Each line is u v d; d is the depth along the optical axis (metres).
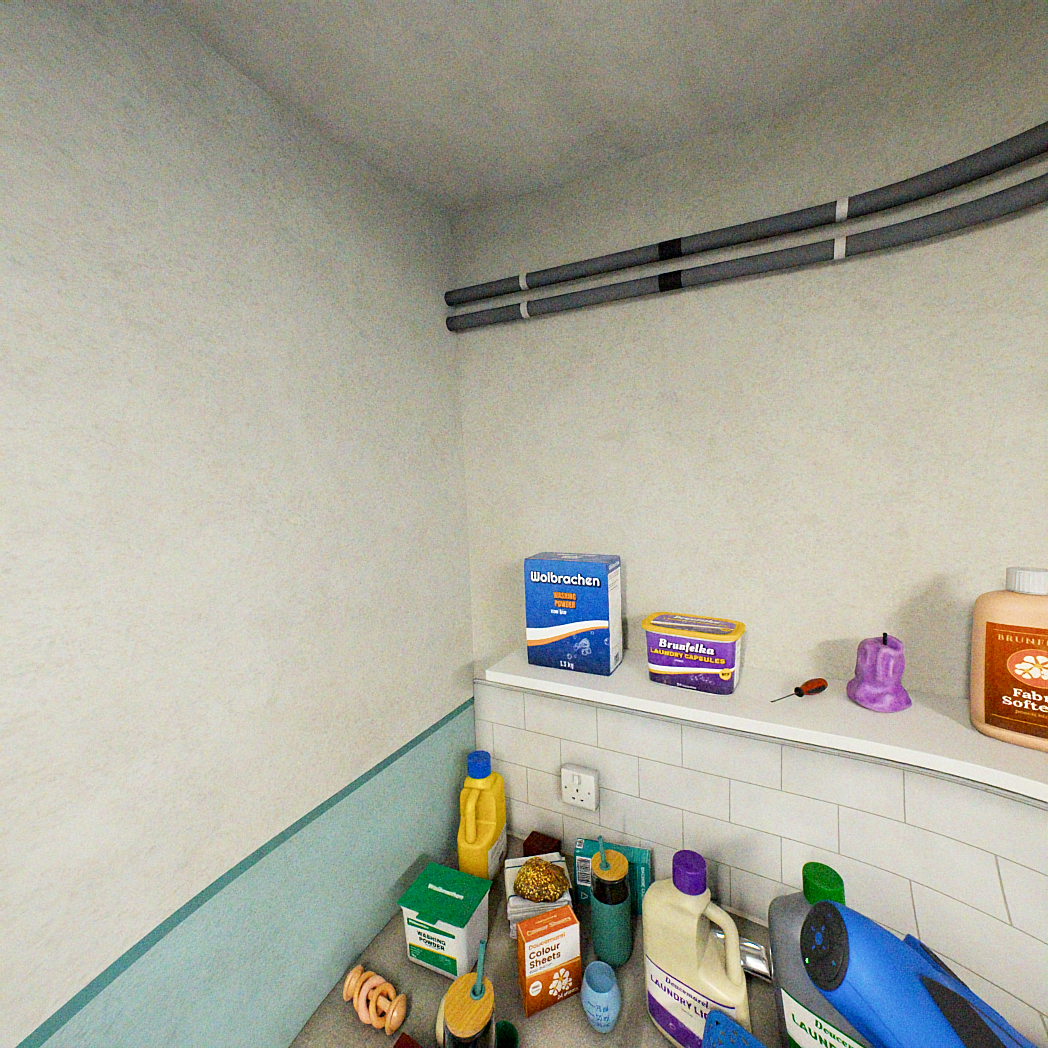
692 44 0.834
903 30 0.891
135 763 0.747
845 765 1.048
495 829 1.285
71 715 0.688
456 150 1.058
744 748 1.135
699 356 1.099
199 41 0.832
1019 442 0.889
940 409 0.927
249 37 0.819
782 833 1.118
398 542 1.189
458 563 1.388
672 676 1.022
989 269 0.886
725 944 0.919
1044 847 0.943
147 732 0.757
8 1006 0.702
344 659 1.063
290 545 0.950
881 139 0.932
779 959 0.926
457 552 1.383
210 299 0.821
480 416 1.362
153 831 0.773
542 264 1.237
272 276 0.911
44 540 0.659
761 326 1.040
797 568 1.057
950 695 0.967
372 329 1.113
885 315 0.948
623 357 1.172
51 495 0.663
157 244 0.760
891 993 0.526
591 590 1.083
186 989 0.840
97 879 0.731
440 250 1.304
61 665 0.677
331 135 1.003
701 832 1.200
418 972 1.075
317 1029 1.009
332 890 1.051
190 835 0.814
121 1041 0.791
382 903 1.172
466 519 1.416
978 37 0.890
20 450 0.643
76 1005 0.746
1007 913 0.978
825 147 0.965
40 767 0.673
